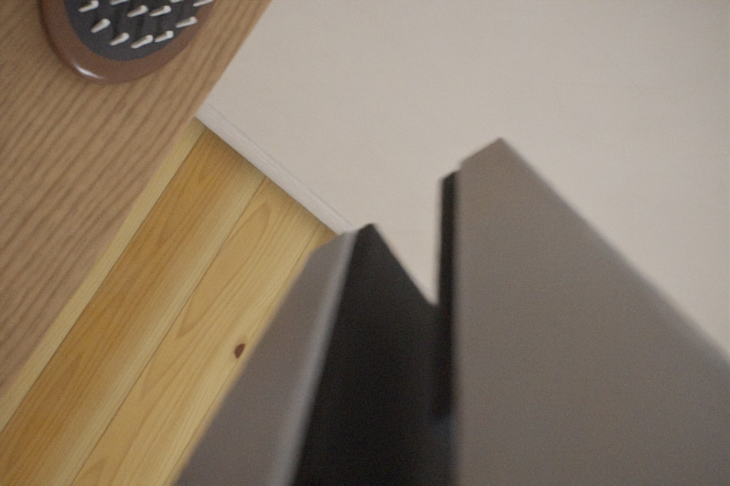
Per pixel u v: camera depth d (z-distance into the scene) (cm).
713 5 58.9
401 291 6.7
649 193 82.6
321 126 106.3
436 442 5.7
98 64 35.1
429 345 6.6
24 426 111.9
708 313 97.7
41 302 35.5
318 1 82.6
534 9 68.1
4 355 34.9
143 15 35.6
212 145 124.5
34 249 35.3
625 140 77.1
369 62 87.5
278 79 101.1
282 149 119.0
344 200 123.8
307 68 95.2
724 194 76.8
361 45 85.5
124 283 118.2
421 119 92.3
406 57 83.3
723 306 94.6
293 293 6.5
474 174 6.3
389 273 6.7
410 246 126.4
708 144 71.9
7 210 34.8
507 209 5.3
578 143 81.3
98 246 36.7
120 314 118.1
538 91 77.3
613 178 83.4
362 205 122.0
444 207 6.2
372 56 86.3
